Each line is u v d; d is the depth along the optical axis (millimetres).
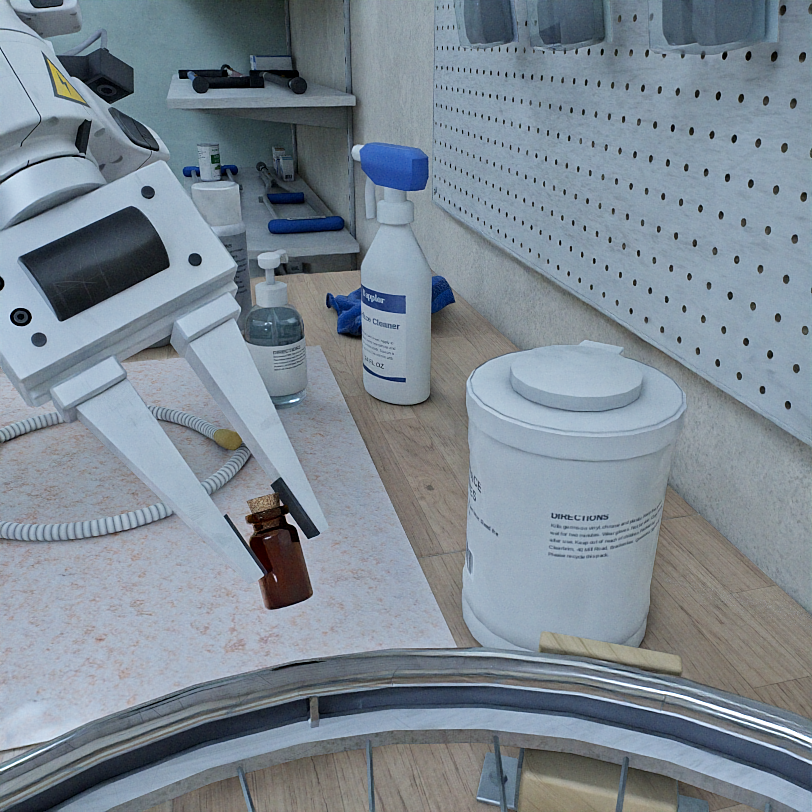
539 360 457
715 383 588
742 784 326
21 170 333
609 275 728
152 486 347
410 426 785
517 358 464
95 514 636
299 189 2623
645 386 453
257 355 789
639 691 324
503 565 458
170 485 339
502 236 978
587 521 425
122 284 339
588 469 410
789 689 467
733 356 566
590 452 403
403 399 824
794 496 550
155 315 350
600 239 737
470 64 1023
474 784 407
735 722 311
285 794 402
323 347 988
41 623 517
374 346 816
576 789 355
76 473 696
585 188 755
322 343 1001
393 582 556
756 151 520
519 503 434
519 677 333
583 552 434
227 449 737
